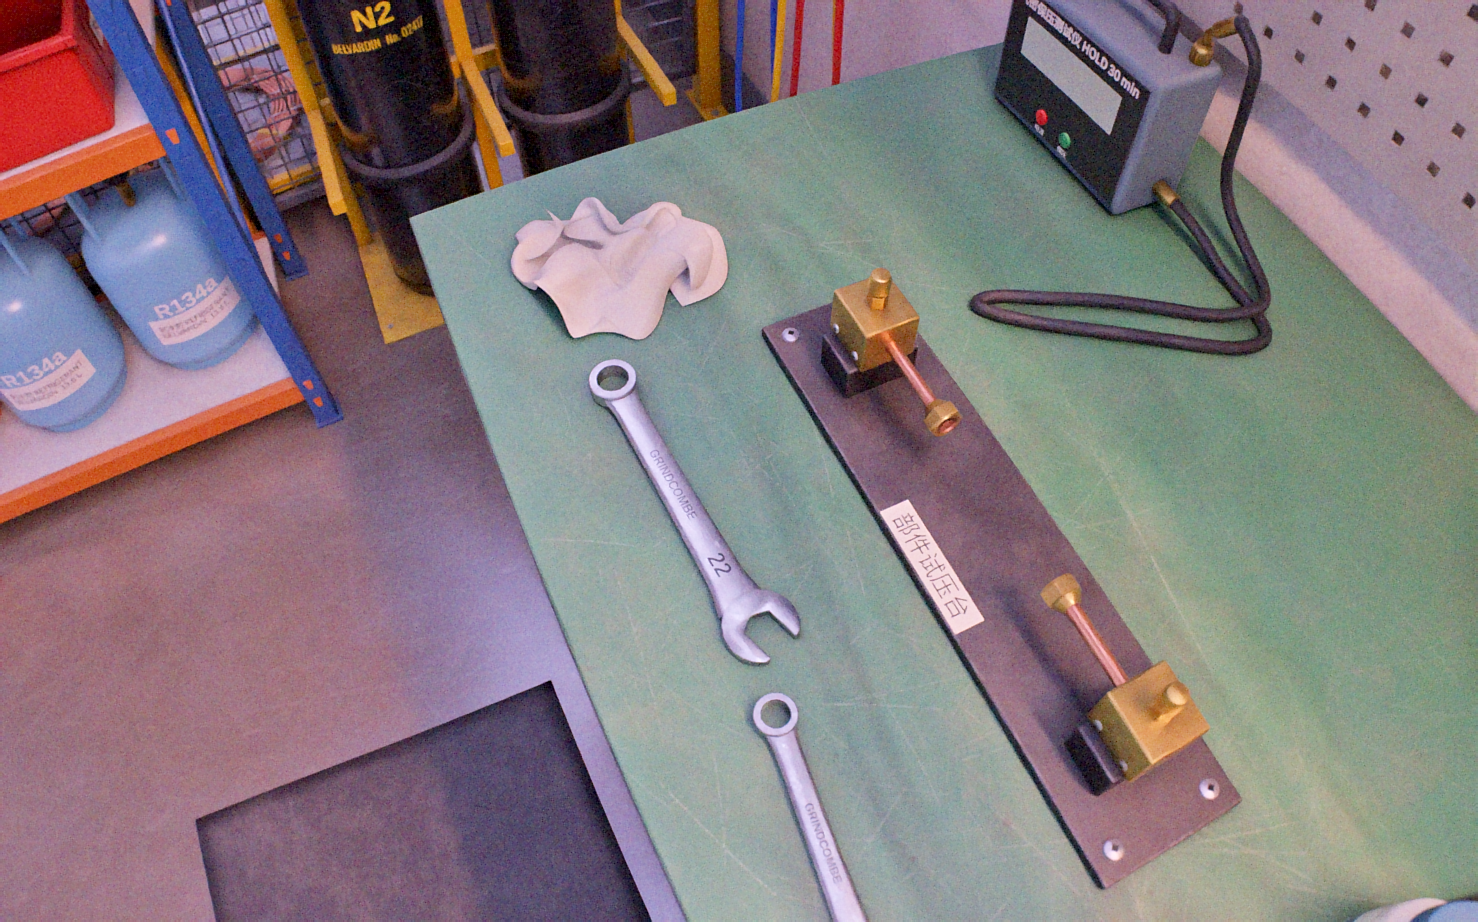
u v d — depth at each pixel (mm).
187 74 1359
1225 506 672
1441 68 611
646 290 764
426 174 1587
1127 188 803
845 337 689
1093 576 643
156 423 1558
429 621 1487
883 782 569
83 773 1329
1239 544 654
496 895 1252
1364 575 637
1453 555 644
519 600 1508
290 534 1573
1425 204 666
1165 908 520
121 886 1237
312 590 1515
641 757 580
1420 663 598
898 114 917
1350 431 707
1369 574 638
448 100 1551
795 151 885
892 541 654
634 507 677
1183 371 741
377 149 1538
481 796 1330
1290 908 514
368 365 1774
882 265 803
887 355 684
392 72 1424
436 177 1622
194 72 1474
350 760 1355
